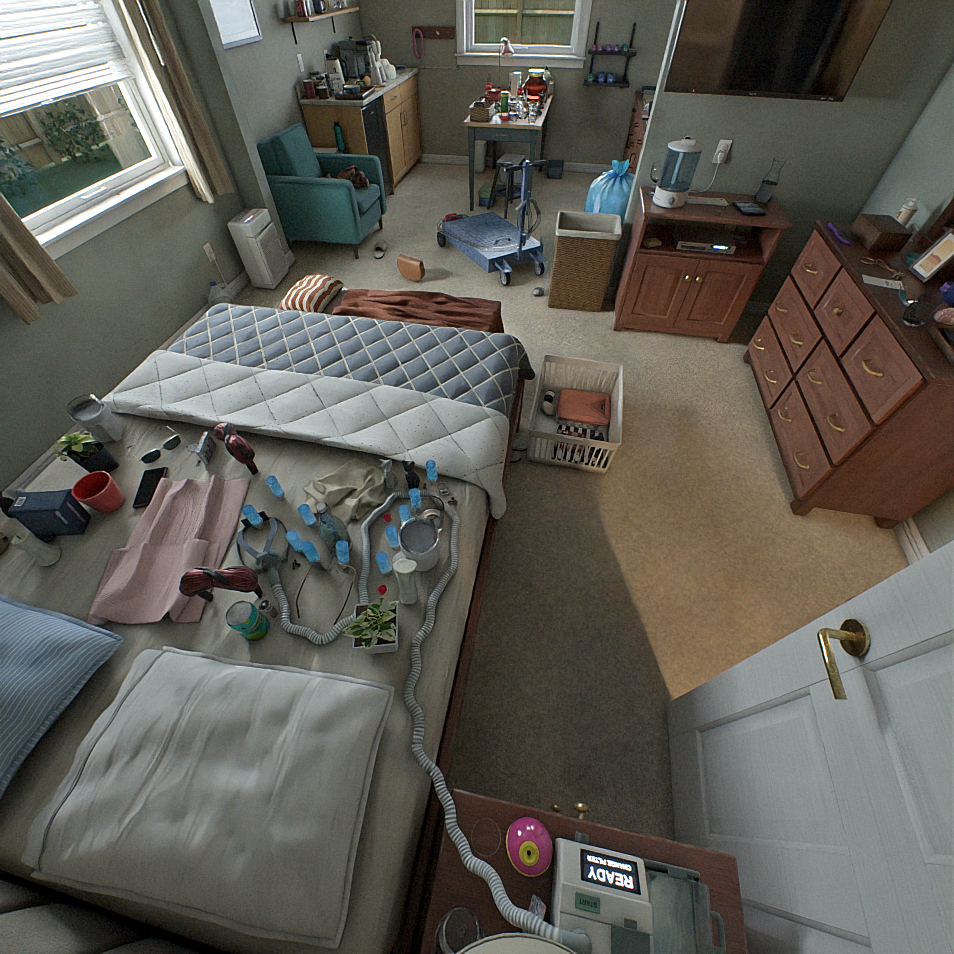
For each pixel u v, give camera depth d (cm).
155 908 76.2
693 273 259.3
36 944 62.7
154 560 119.2
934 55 200.6
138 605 111.3
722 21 200.9
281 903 68.8
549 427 241.4
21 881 94.8
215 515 129.1
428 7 429.8
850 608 76.7
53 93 199.7
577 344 291.4
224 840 71.6
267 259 324.2
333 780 78.6
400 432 147.4
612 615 174.1
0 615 97.3
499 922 75.0
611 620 172.8
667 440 235.0
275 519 128.2
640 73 437.0
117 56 224.6
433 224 418.0
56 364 218.1
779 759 89.4
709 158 250.9
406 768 89.9
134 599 111.9
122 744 80.2
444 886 78.1
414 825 90.5
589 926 66.3
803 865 77.2
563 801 136.0
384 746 92.1
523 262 349.6
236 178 314.1
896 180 229.3
